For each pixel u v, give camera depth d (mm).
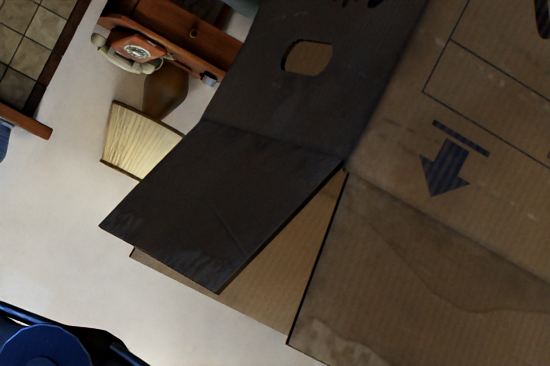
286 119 1261
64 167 5042
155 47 4627
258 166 1247
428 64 1143
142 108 4899
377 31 1184
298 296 1505
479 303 1186
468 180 1174
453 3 1139
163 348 5266
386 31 1171
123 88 5042
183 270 1206
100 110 5036
